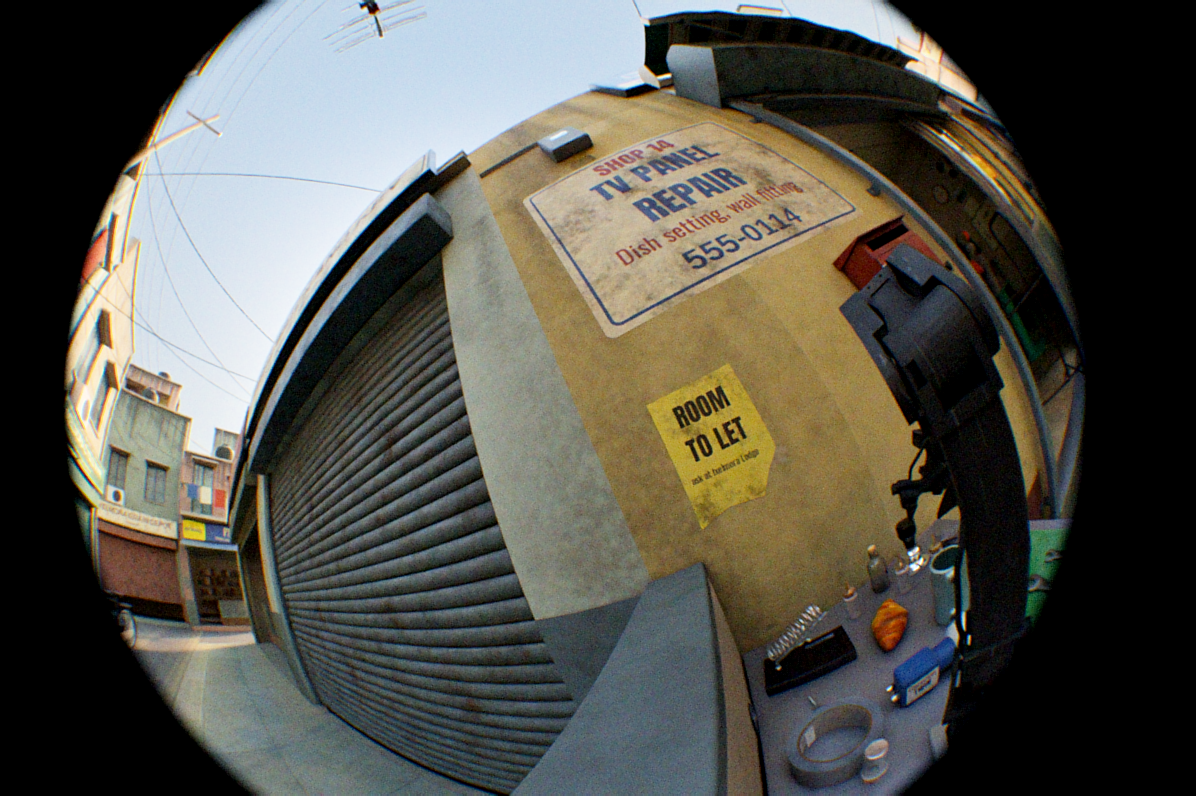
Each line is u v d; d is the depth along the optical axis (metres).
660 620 0.295
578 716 0.141
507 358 0.787
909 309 0.104
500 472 0.698
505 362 0.785
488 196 1.156
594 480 0.606
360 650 0.863
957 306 0.052
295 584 1.277
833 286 0.494
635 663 0.209
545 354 0.741
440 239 1.107
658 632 0.263
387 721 0.673
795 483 0.448
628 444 0.600
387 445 1.042
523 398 0.730
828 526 0.394
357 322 1.257
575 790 0.057
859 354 0.440
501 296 0.871
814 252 0.529
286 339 1.396
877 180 0.408
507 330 0.817
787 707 0.170
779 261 0.564
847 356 0.453
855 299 0.142
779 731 0.135
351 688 0.815
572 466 0.633
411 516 0.892
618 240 0.761
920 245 0.292
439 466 0.893
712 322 0.598
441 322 1.101
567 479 0.629
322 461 1.301
